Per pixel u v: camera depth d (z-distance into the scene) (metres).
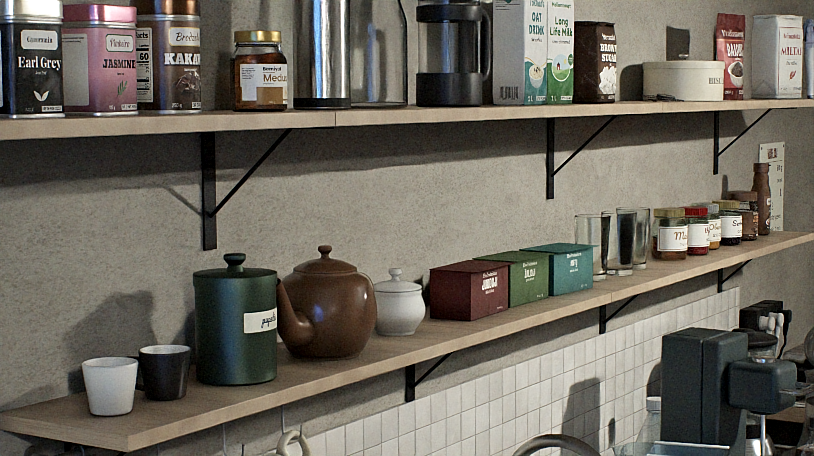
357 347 1.884
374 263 2.218
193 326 1.861
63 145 1.650
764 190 3.439
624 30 2.981
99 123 1.390
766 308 3.719
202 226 1.866
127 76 1.520
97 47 1.479
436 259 2.377
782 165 3.915
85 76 1.484
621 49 2.973
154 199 1.785
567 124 2.773
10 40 1.370
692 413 2.730
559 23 2.426
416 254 2.322
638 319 3.121
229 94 1.899
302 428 1.931
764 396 2.655
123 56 1.512
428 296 2.361
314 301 1.846
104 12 1.480
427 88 2.102
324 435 2.112
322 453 2.110
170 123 1.477
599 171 2.910
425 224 2.341
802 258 4.131
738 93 3.168
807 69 3.413
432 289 2.219
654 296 3.192
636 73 3.045
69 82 1.494
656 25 3.125
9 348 1.596
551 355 2.746
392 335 2.064
